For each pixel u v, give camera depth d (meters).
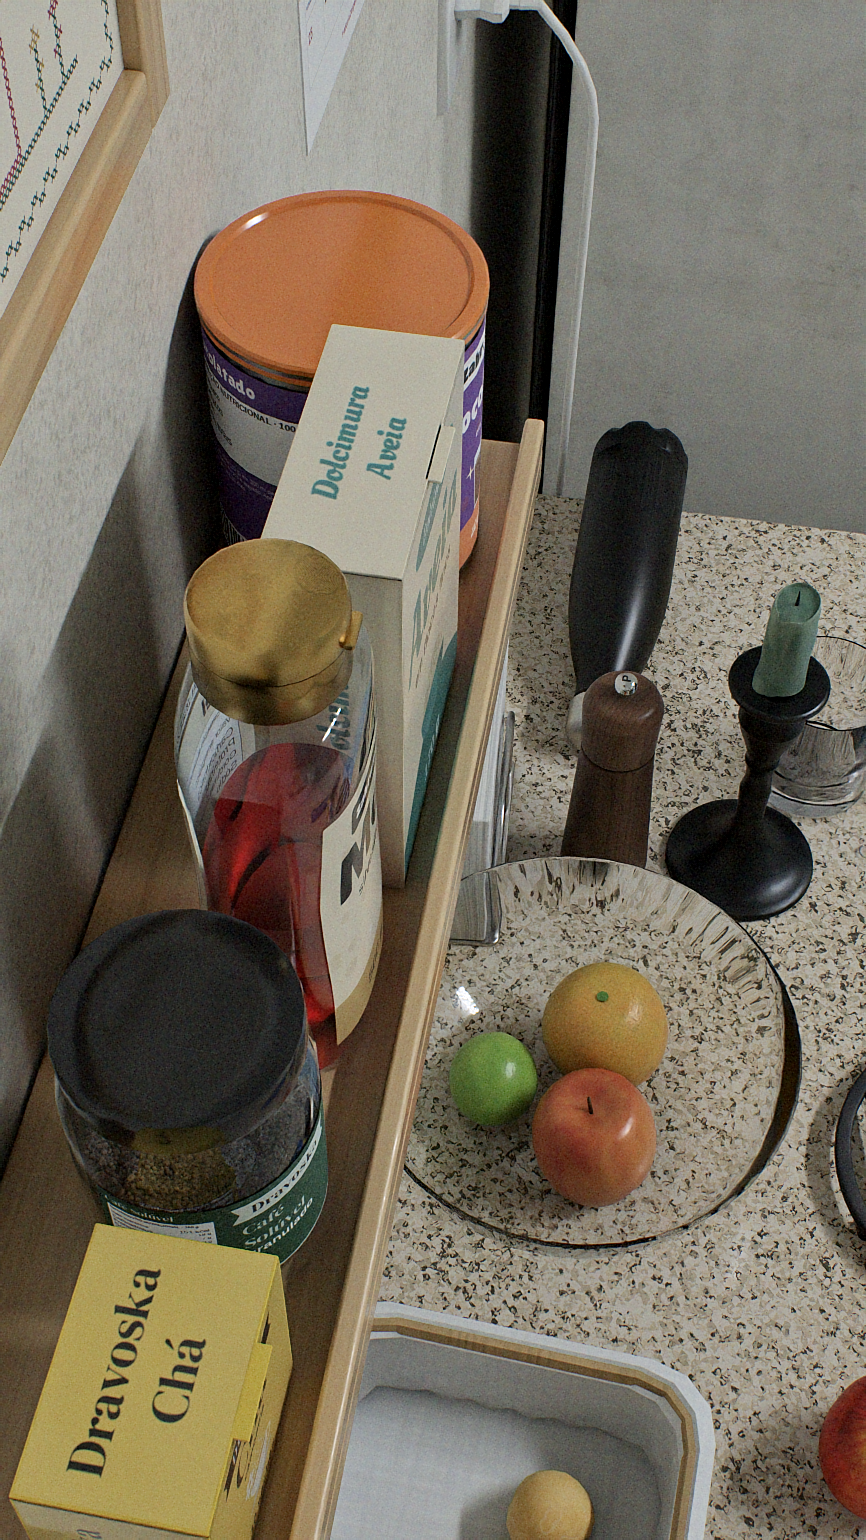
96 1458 0.452
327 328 0.640
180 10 0.605
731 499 1.579
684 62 1.283
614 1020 1.082
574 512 1.445
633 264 1.416
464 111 1.318
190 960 0.496
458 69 1.208
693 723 1.318
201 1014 0.486
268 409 0.646
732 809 1.260
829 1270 1.071
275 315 0.644
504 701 1.220
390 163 1.043
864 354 1.443
